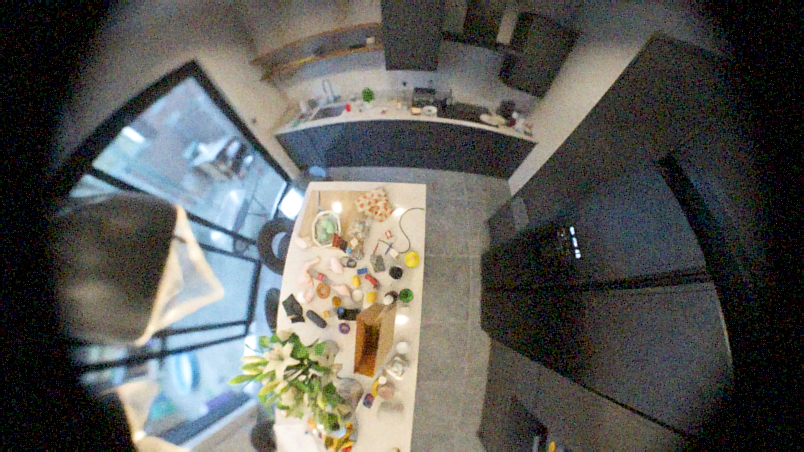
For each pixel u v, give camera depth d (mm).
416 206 1058
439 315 1539
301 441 325
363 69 1376
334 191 1105
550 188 847
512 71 1003
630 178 254
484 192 2200
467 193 2185
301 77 1332
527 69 920
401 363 608
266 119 1388
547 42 627
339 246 812
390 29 802
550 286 684
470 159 2015
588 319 359
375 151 2017
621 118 282
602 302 320
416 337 725
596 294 358
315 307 771
